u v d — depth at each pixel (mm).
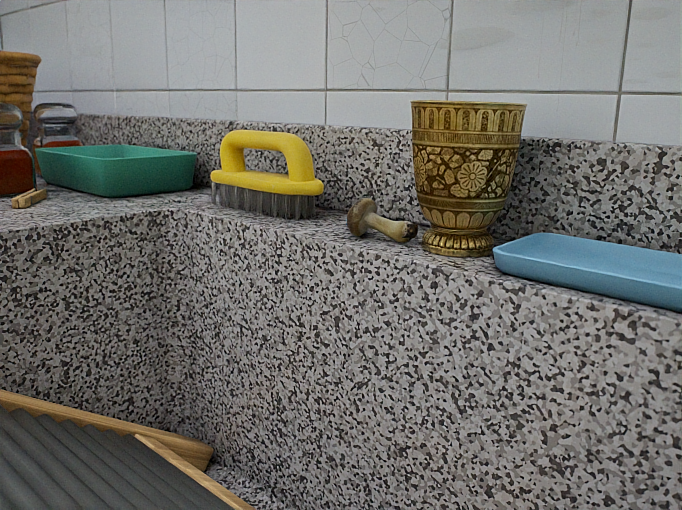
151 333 601
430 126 403
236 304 555
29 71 831
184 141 753
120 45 874
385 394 448
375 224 468
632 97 428
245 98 709
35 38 1062
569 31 449
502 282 370
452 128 393
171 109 815
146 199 643
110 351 569
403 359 431
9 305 491
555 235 437
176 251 601
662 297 318
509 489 387
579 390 347
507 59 486
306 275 487
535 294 357
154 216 585
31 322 507
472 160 397
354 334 460
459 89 520
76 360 544
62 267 521
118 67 888
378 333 444
